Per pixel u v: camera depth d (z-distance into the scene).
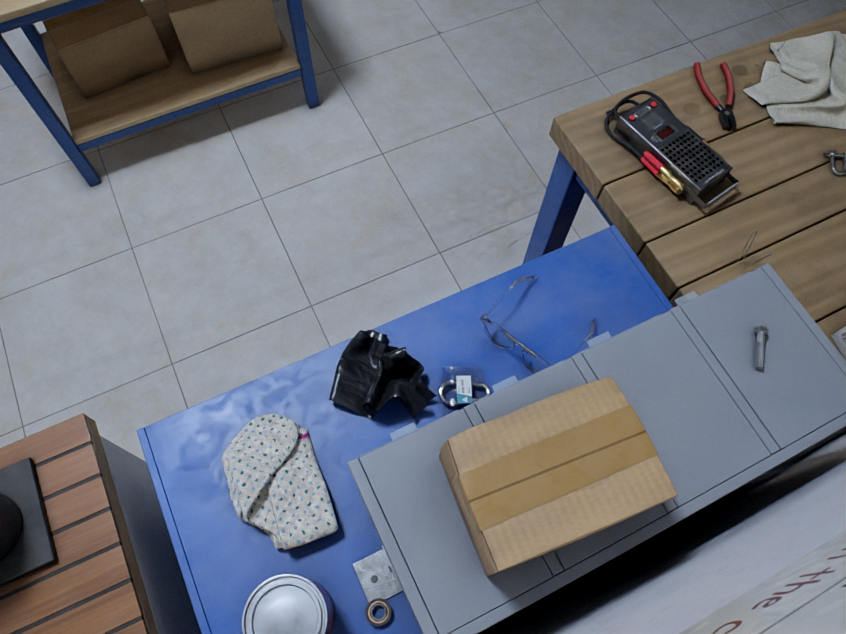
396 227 2.085
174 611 0.897
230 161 2.182
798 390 0.643
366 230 2.077
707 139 1.175
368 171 2.176
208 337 1.910
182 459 0.901
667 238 1.083
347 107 2.292
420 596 0.557
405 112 2.287
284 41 2.148
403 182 2.160
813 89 1.214
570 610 0.672
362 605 0.827
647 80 2.379
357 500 0.883
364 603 0.829
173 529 0.861
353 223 2.088
